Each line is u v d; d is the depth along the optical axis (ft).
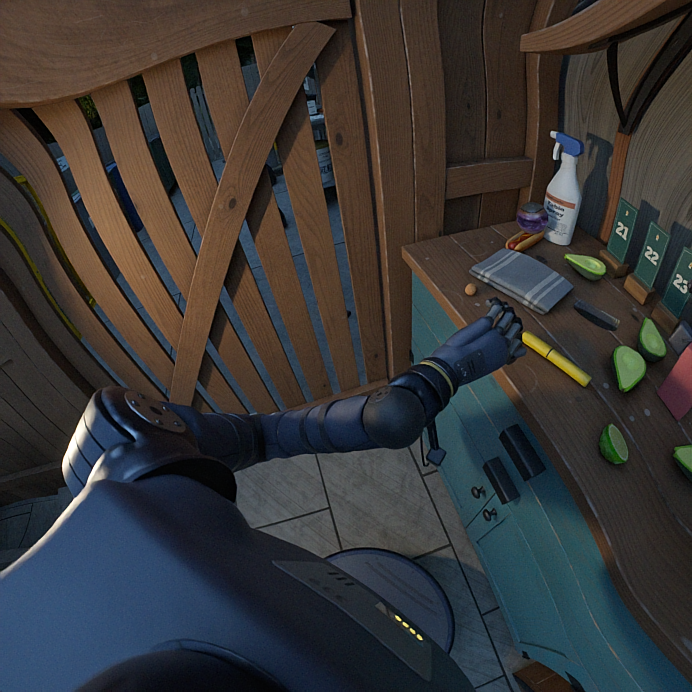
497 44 1.692
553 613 1.639
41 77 1.160
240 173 2.065
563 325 1.837
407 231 2.752
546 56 1.678
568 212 2.156
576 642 1.323
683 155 1.372
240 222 2.329
